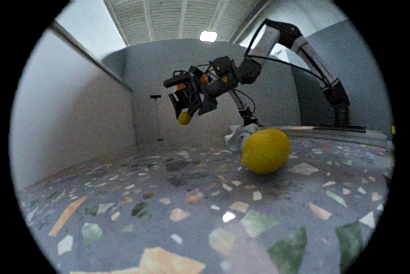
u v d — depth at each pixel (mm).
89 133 391
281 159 98
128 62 1085
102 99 501
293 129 350
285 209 57
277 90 1677
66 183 106
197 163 201
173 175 155
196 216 71
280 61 189
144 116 1255
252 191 91
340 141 152
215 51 1341
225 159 203
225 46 1362
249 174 127
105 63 658
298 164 119
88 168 218
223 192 99
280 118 1750
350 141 122
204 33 2640
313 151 149
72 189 92
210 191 104
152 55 1154
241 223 58
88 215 55
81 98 310
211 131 1472
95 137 441
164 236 52
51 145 147
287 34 174
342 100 139
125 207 79
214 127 1475
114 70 866
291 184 83
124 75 1106
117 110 712
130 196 100
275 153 96
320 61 154
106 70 482
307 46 158
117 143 691
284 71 1695
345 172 55
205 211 76
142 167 207
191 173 157
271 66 1600
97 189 108
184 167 186
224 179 126
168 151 363
